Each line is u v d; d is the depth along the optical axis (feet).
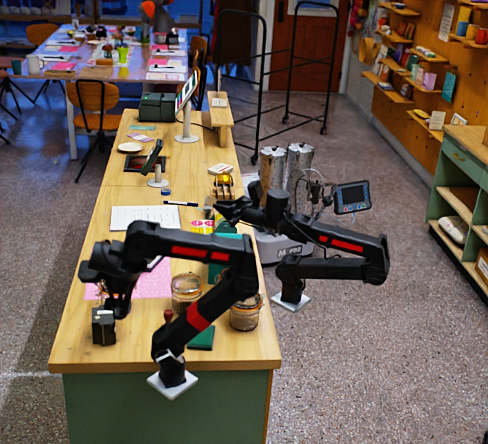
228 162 9.057
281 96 24.033
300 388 9.037
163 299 5.742
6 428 8.012
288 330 10.302
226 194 7.693
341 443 8.126
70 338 5.140
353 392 9.028
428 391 9.146
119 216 7.185
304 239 5.364
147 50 18.558
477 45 12.434
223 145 9.586
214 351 5.100
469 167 11.770
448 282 12.028
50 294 10.836
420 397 9.018
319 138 19.615
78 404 5.127
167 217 7.237
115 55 17.555
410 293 11.580
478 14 13.442
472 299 11.521
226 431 5.452
